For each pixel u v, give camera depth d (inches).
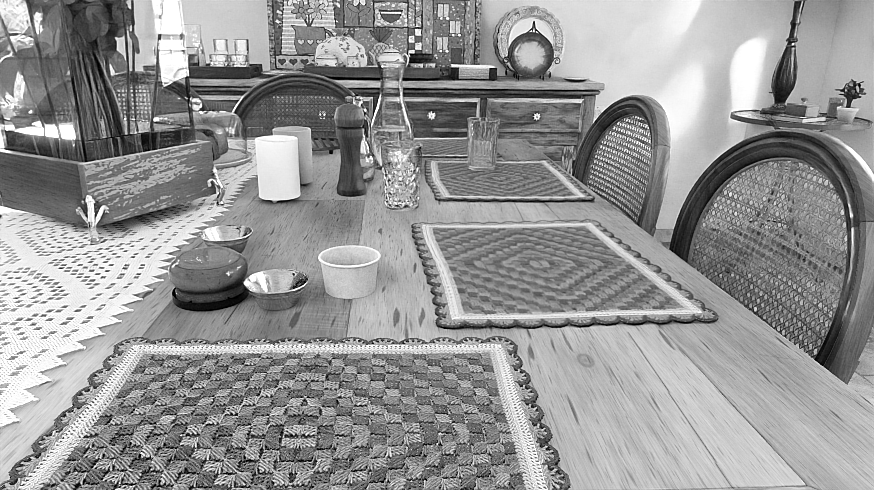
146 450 17.79
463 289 29.21
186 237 36.05
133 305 27.26
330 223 39.47
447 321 25.78
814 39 123.62
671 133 128.15
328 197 45.79
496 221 40.51
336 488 16.24
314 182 50.34
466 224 39.12
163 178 38.29
